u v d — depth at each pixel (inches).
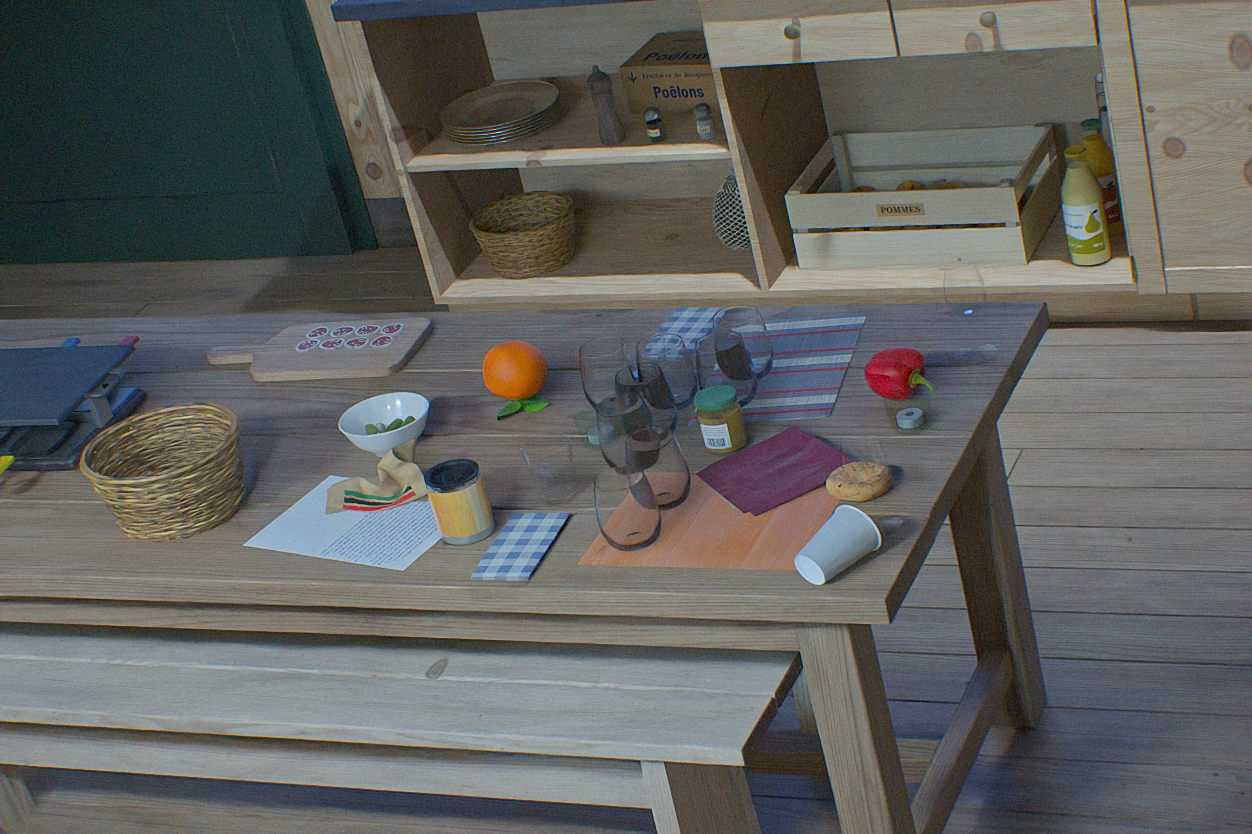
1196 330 219.80
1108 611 186.06
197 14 260.04
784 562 143.76
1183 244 215.10
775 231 233.17
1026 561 193.94
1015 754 173.68
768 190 231.69
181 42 262.49
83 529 164.00
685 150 228.81
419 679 163.10
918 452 151.41
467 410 167.73
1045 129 231.95
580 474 157.24
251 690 165.94
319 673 166.52
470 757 164.85
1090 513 197.97
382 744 167.60
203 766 174.08
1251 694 174.23
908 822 152.81
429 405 169.45
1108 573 190.31
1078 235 221.90
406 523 156.24
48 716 169.26
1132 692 177.09
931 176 239.17
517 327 177.07
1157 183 213.04
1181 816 164.61
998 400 156.22
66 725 177.34
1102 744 172.73
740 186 227.46
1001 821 167.78
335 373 175.44
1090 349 220.63
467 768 165.46
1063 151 237.39
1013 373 158.86
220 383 178.79
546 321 176.98
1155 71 208.01
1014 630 171.93
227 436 159.50
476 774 165.46
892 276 229.52
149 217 275.97
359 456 165.11
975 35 211.43
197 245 275.72
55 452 171.58
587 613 146.29
